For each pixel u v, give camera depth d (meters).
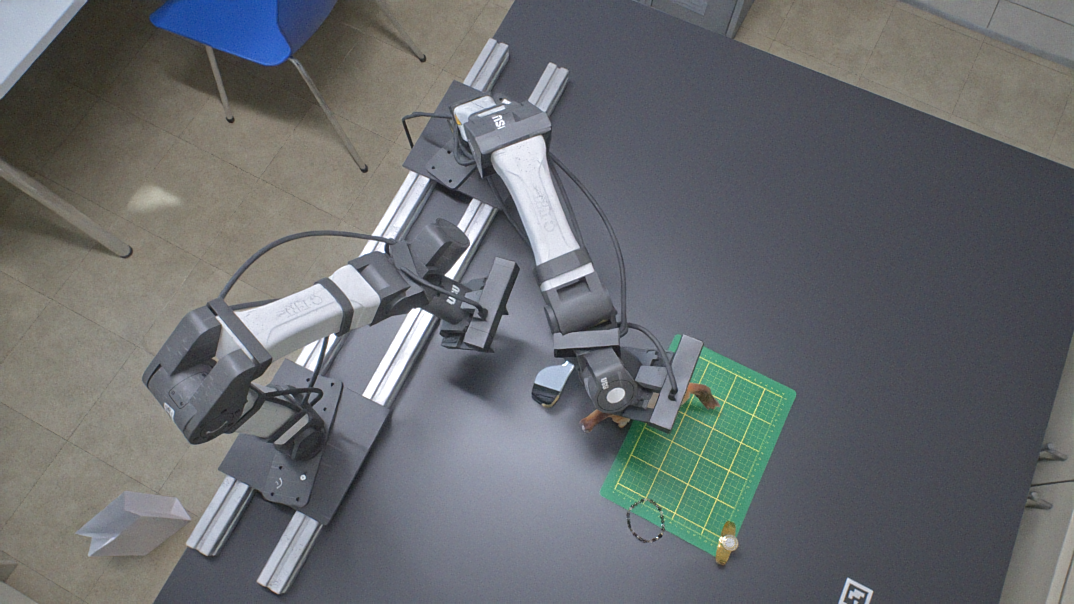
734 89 1.443
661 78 1.451
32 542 2.009
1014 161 1.394
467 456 1.230
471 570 1.176
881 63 2.462
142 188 2.328
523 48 1.473
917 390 1.262
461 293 1.049
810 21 2.513
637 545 1.187
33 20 1.643
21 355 2.166
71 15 1.669
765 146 1.405
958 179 1.383
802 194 1.374
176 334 0.796
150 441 2.089
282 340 0.831
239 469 1.179
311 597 1.164
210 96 2.429
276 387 1.020
